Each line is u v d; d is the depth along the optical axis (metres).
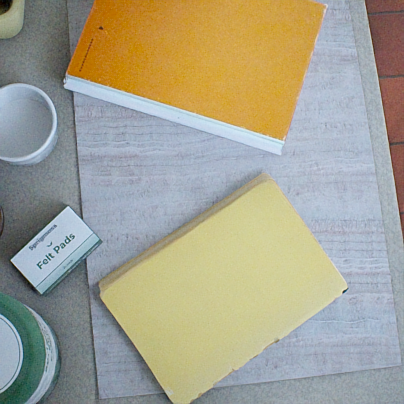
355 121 1.105
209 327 1.042
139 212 1.085
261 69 1.086
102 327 1.059
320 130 1.103
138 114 1.108
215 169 1.094
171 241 1.065
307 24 1.097
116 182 1.092
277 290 1.050
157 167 1.095
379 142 1.103
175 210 1.085
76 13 1.134
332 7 1.134
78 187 1.093
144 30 1.097
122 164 1.096
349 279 1.068
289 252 1.059
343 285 1.051
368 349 1.052
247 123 1.074
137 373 1.048
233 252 1.059
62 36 1.131
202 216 1.076
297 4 1.103
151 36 1.095
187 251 1.059
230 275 1.054
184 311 1.046
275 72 1.086
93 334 1.057
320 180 1.091
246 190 1.078
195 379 1.031
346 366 1.049
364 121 1.105
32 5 1.139
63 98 1.115
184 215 1.084
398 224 1.083
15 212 1.088
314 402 1.043
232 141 1.101
